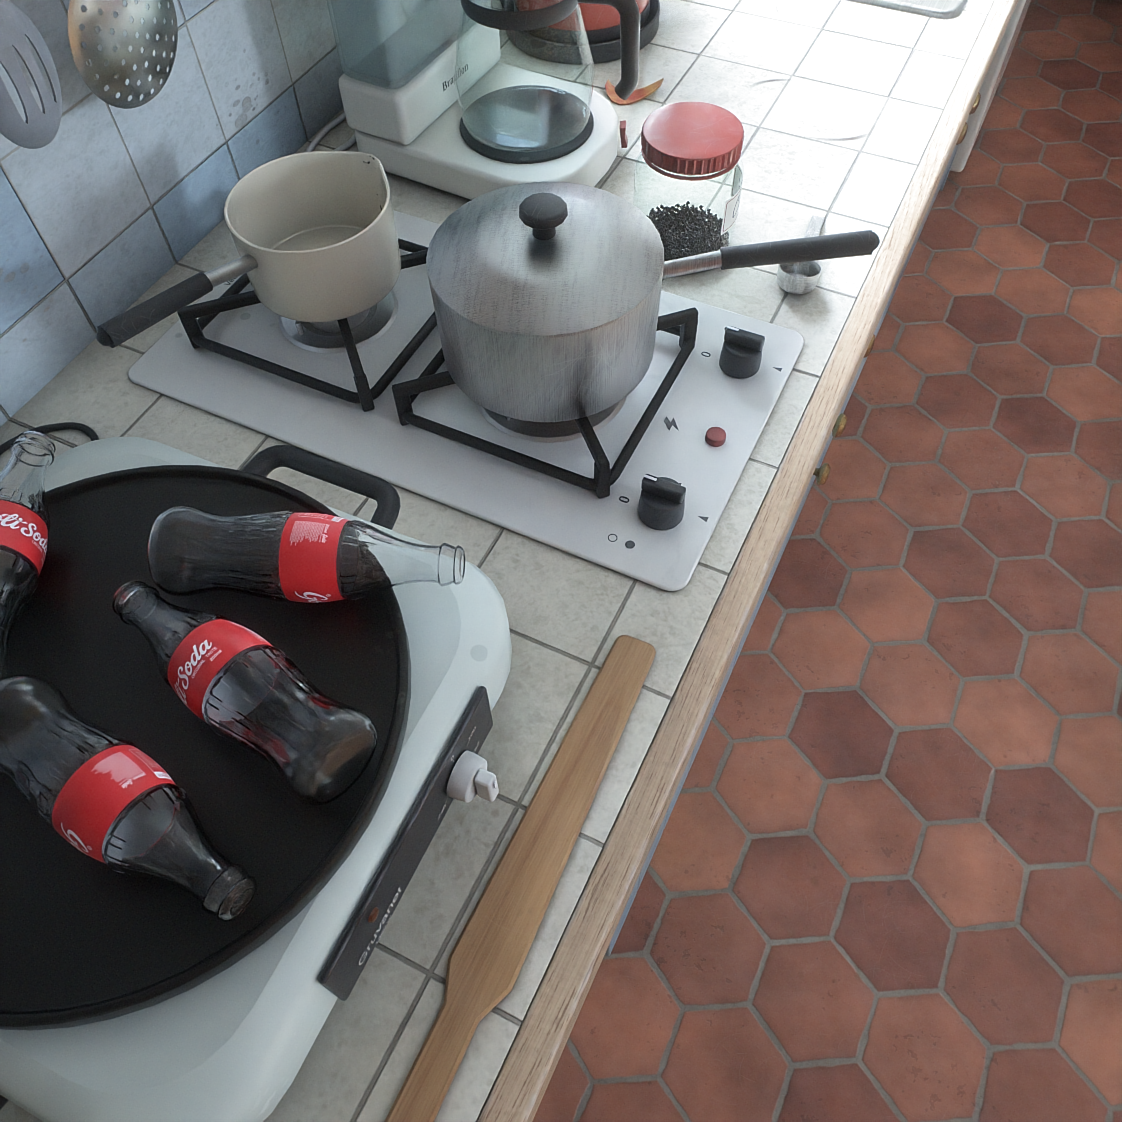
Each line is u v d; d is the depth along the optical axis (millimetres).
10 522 537
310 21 931
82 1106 424
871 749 1555
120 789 440
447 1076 496
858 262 861
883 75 1034
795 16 1110
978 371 2029
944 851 1459
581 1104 1281
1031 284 2180
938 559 1761
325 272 723
